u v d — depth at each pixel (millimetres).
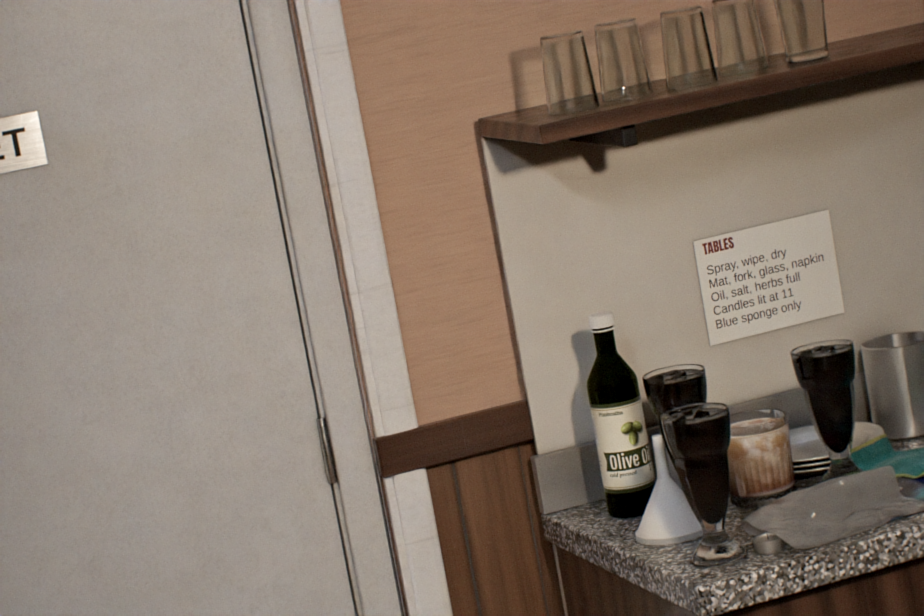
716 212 3791
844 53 3649
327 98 3606
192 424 3621
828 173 3842
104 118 3541
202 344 3615
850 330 3878
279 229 3633
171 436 3613
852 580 3360
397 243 3677
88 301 3559
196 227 3596
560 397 3742
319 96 3608
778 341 3843
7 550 3557
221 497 3644
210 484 3638
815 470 3653
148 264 3580
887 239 3883
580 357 3746
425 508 3709
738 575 3291
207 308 3612
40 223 3528
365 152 3634
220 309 3618
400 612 3728
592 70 3744
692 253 3786
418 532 3710
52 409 3557
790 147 3818
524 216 3698
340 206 3633
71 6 3512
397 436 3681
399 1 3644
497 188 3682
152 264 3581
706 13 3791
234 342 3629
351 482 3687
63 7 3509
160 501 3617
